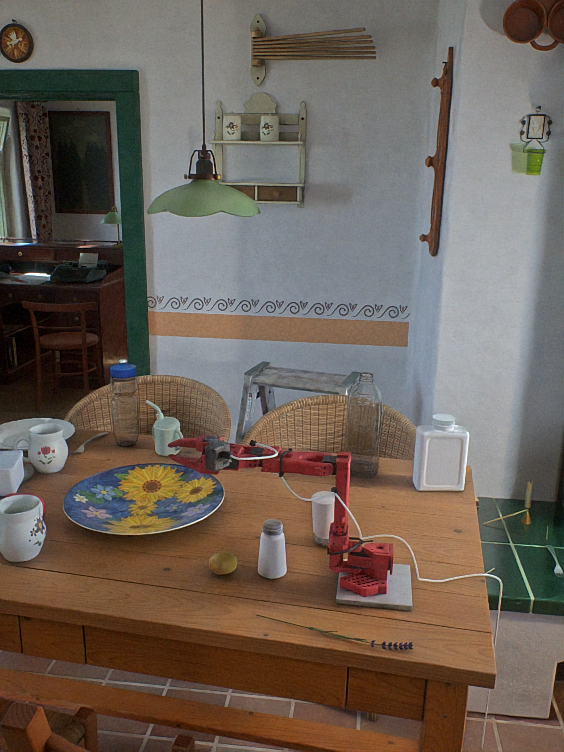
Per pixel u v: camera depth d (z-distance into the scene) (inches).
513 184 85.05
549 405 92.21
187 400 96.59
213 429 93.44
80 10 116.40
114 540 57.06
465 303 89.78
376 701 46.90
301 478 69.59
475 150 84.49
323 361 128.44
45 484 67.12
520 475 95.43
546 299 88.42
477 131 83.86
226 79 116.69
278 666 47.77
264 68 114.98
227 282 126.43
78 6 116.26
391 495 66.22
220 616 47.44
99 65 118.50
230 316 128.11
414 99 114.07
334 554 49.82
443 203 88.69
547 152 83.58
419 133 115.44
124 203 123.72
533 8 78.43
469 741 75.92
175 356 131.64
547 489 95.53
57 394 193.07
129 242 125.60
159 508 61.53
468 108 83.27
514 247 87.11
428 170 115.25
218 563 51.44
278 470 48.62
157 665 49.94
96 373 196.13
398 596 49.31
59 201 263.19
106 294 195.41
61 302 191.38
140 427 97.95
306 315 126.39
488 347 91.02
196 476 65.90
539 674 77.37
